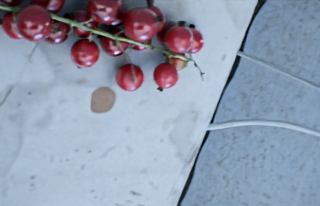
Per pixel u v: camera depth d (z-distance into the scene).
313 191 0.943
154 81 0.178
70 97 0.175
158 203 0.209
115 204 0.199
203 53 0.194
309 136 0.972
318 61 0.993
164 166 0.204
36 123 0.172
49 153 0.178
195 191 1.190
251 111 1.092
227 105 1.143
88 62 0.160
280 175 1.012
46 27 0.143
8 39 0.158
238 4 0.193
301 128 0.632
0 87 0.162
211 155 1.161
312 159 0.955
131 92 0.185
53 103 0.172
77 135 0.181
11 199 0.177
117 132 0.188
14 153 0.172
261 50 1.096
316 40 0.998
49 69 0.168
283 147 1.012
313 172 0.948
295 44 1.041
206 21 0.189
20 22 0.142
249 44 1.128
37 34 0.143
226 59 0.200
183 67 0.183
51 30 0.146
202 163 1.177
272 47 1.080
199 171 1.182
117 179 0.195
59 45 0.166
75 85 0.174
